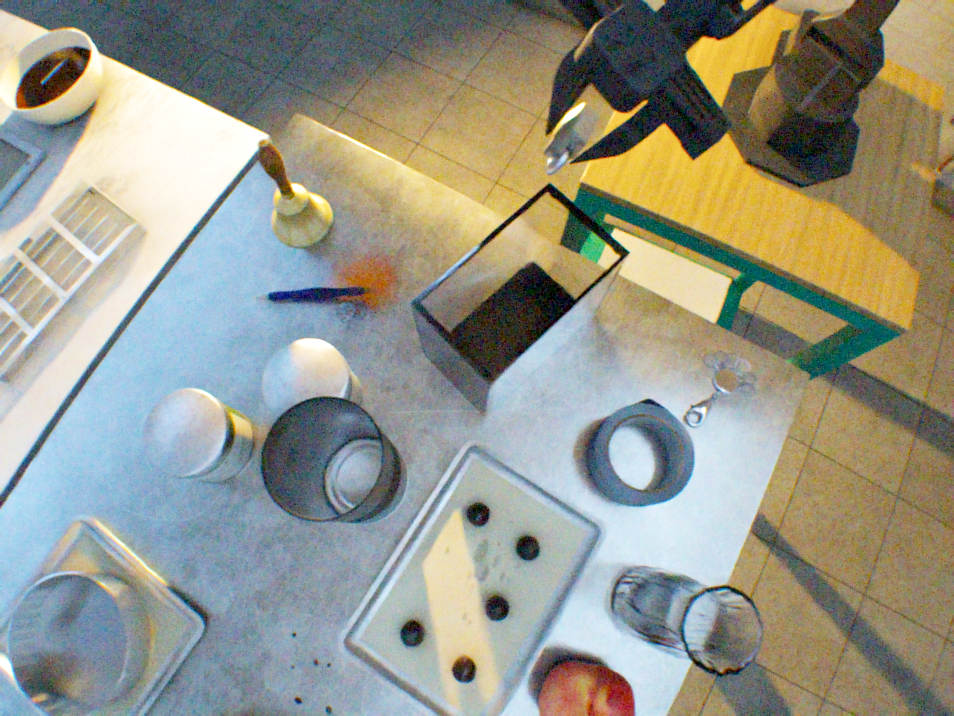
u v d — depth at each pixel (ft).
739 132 2.515
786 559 4.793
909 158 2.529
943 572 4.728
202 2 6.838
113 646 1.895
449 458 2.146
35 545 2.023
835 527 4.875
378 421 2.189
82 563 1.996
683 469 1.991
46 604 1.932
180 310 2.330
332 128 6.180
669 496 1.961
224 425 1.888
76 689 1.853
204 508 2.081
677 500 2.101
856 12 1.939
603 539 2.013
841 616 4.632
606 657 1.930
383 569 1.978
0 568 1.990
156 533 2.049
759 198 2.439
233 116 6.239
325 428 1.861
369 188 2.516
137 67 6.500
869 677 4.462
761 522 4.895
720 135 1.234
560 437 2.173
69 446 2.146
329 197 2.501
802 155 2.447
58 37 2.595
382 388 2.230
